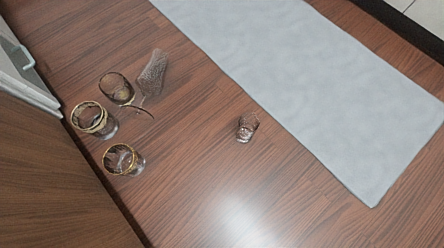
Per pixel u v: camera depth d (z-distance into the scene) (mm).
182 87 687
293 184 588
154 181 589
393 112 655
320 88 683
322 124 642
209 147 622
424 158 612
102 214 424
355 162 603
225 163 606
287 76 695
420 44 742
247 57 721
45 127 480
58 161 424
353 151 615
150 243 539
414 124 643
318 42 742
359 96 673
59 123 564
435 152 618
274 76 696
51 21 776
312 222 556
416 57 727
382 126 640
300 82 690
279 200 574
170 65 714
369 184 584
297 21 774
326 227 552
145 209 565
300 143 626
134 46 740
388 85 686
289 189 583
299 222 556
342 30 761
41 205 302
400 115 652
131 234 468
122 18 781
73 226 327
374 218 559
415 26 721
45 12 790
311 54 726
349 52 728
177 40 749
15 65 536
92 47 738
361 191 579
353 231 549
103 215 425
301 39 746
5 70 462
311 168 602
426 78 700
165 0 805
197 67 712
